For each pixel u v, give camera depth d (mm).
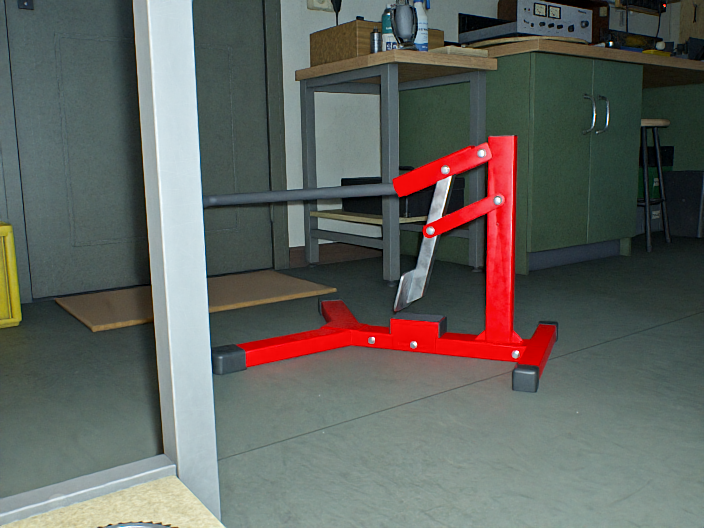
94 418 1118
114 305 1936
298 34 2481
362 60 2146
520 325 1663
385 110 2092
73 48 2032
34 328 1724
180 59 572
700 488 845
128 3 2111
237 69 2357
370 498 842
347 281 2281
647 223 2809
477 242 2385
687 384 1221
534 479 882
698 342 1483
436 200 1388
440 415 1105
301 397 1200
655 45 2879
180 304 599
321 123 2588
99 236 2148
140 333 1657
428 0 2123
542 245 2338
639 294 1986
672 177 3242
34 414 1139
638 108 2584
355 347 1503
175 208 586
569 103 2331
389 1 2706
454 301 1944
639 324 1647
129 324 1720
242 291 2102
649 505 809
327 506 825
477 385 1243
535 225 2302
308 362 1401
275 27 2409
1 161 1942
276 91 2443
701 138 3376
